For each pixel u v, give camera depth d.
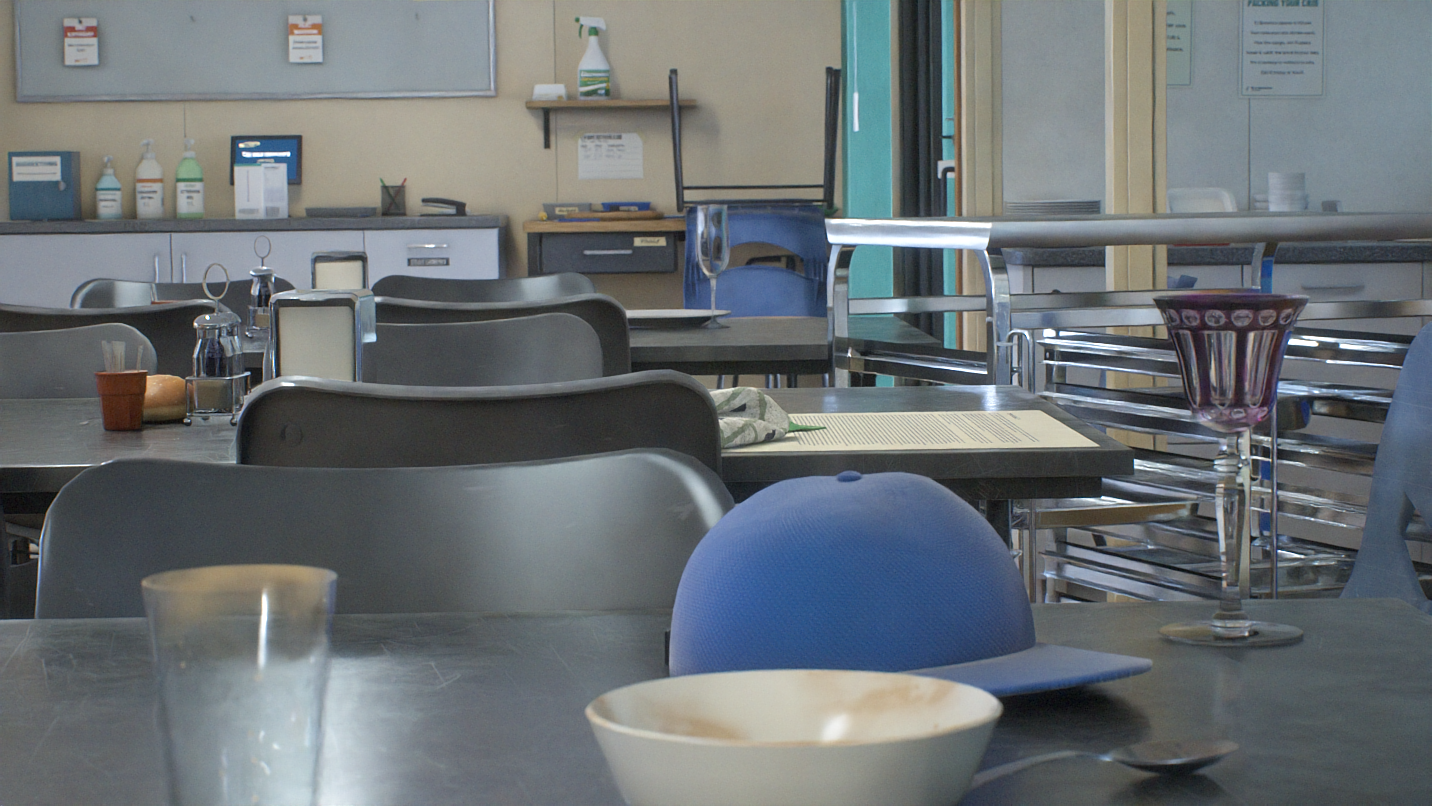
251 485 1.892
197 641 1.691
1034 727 1.394
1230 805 1.216
